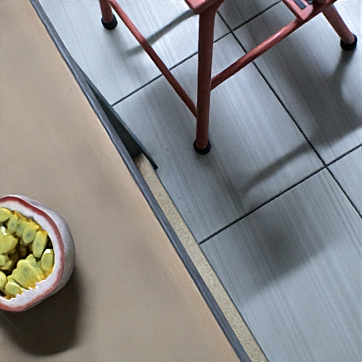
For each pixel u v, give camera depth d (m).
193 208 1.206
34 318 0.326
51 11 1.371
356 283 1.118
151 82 1.287
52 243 0.300
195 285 0.316
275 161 1.199
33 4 0.374
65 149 0.346
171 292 0.317
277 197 1.182
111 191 0.336
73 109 0.351
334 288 1.123
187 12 1.310
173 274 0.319
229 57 1.268
